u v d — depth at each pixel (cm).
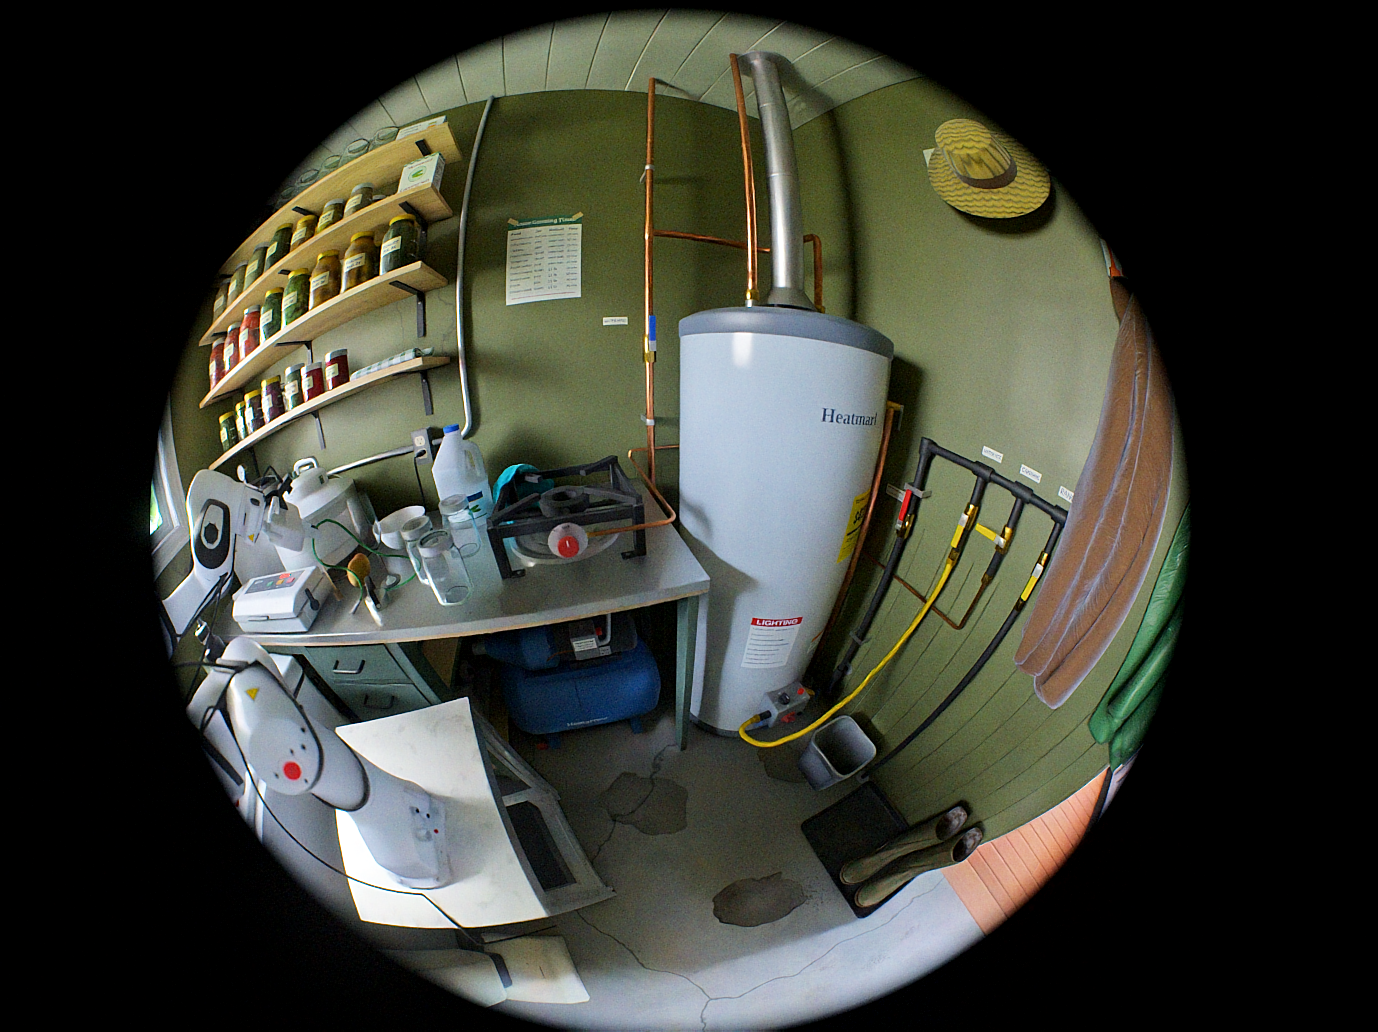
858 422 52.0
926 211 34.3
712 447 63.1
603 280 72.8
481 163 38.2
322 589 43.9
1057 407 27.0
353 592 49.5
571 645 89.0
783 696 86.4
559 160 46.6
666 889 55.1
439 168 28.7
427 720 43.9
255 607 26.9
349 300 35.9
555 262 65.7
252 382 32.4
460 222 47.6
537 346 76.6
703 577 60.4
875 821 65.8
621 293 76.3
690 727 115.2
